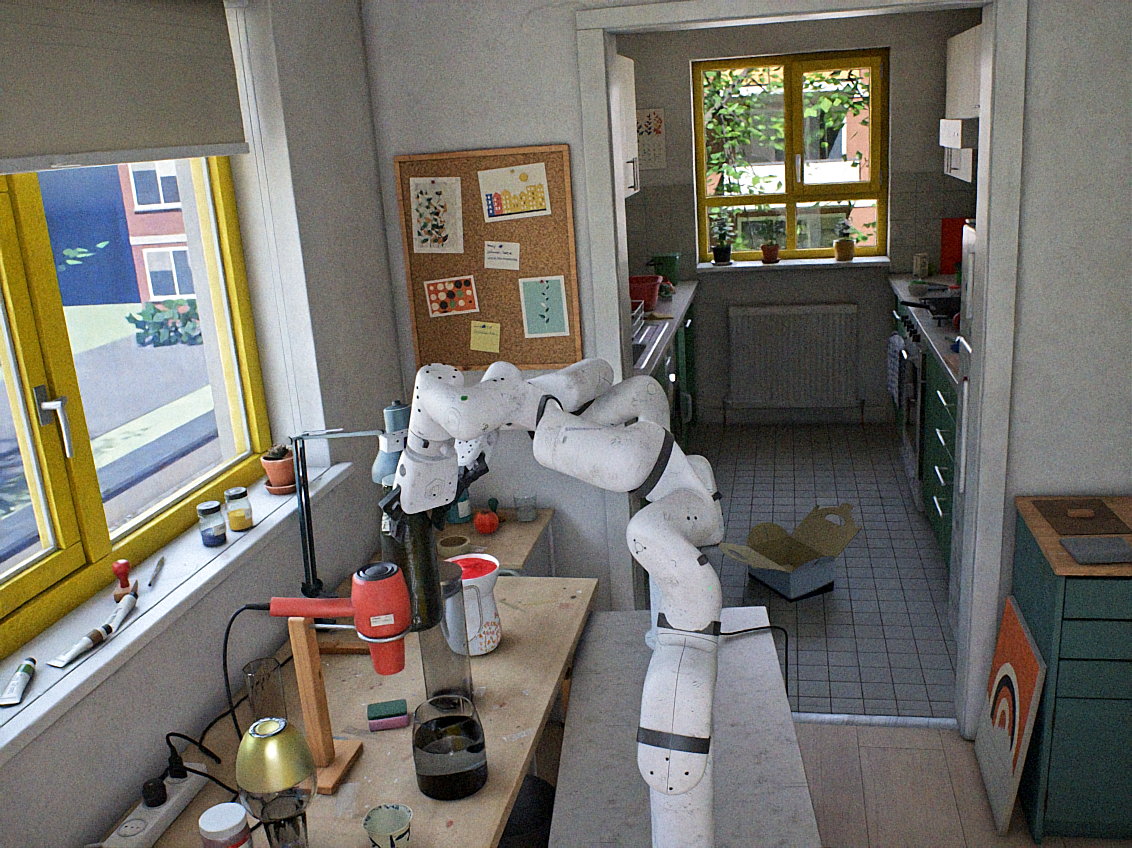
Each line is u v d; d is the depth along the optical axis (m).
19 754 1.508
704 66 5.876
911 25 5.519
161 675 1.866
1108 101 2.484
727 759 1.854
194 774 1.765
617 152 2.821
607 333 2.892
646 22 2.632
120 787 1.742
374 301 2.860
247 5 2.261
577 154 2.778
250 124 2.337
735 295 6.133
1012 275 2.634
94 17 1.817
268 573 2.262
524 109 2.770
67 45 1.745
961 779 2.863
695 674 1.355
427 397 1.568
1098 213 2.563
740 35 5.706
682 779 1.385
